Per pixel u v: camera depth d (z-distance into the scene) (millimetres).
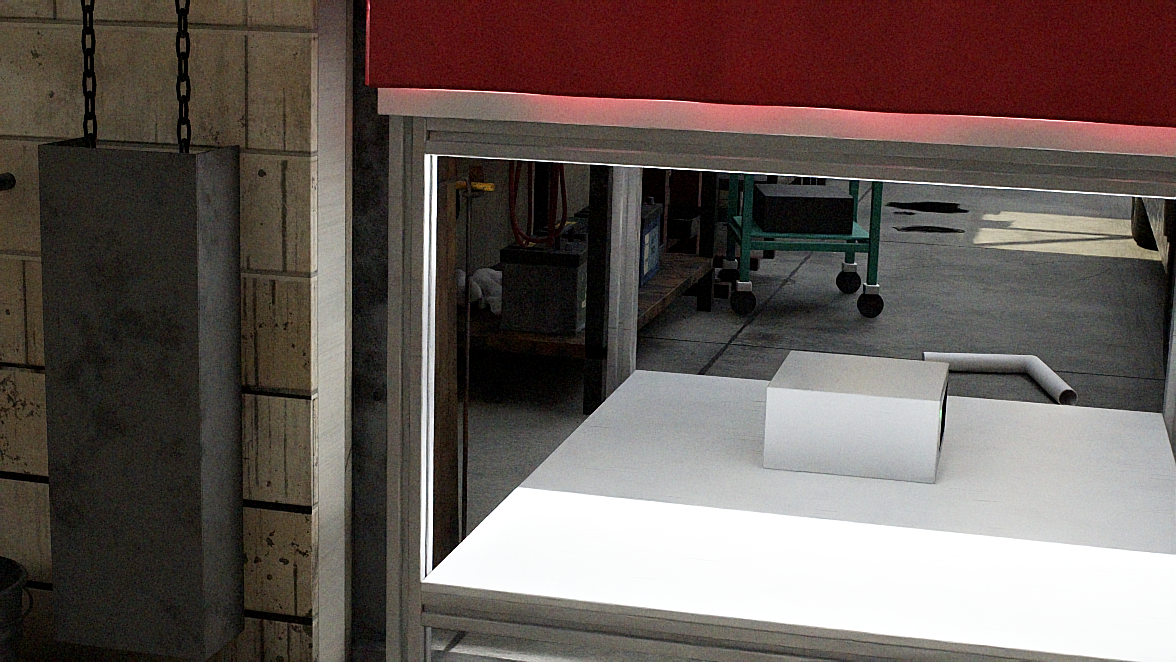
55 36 2141
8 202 2200
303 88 2072
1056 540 2302
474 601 2075
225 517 2148
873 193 4856
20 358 2237
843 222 4926
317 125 2099
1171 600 2092
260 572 2206
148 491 2097
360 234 2224
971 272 5703
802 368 2692
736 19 1842
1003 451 2720
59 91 2153
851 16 1821
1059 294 5365
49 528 2272
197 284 2031
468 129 1970
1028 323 4913
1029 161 1833
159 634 2130
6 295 2225
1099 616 2034
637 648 2038
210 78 2100
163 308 2047
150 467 2091
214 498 2115
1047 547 2274
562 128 1945
